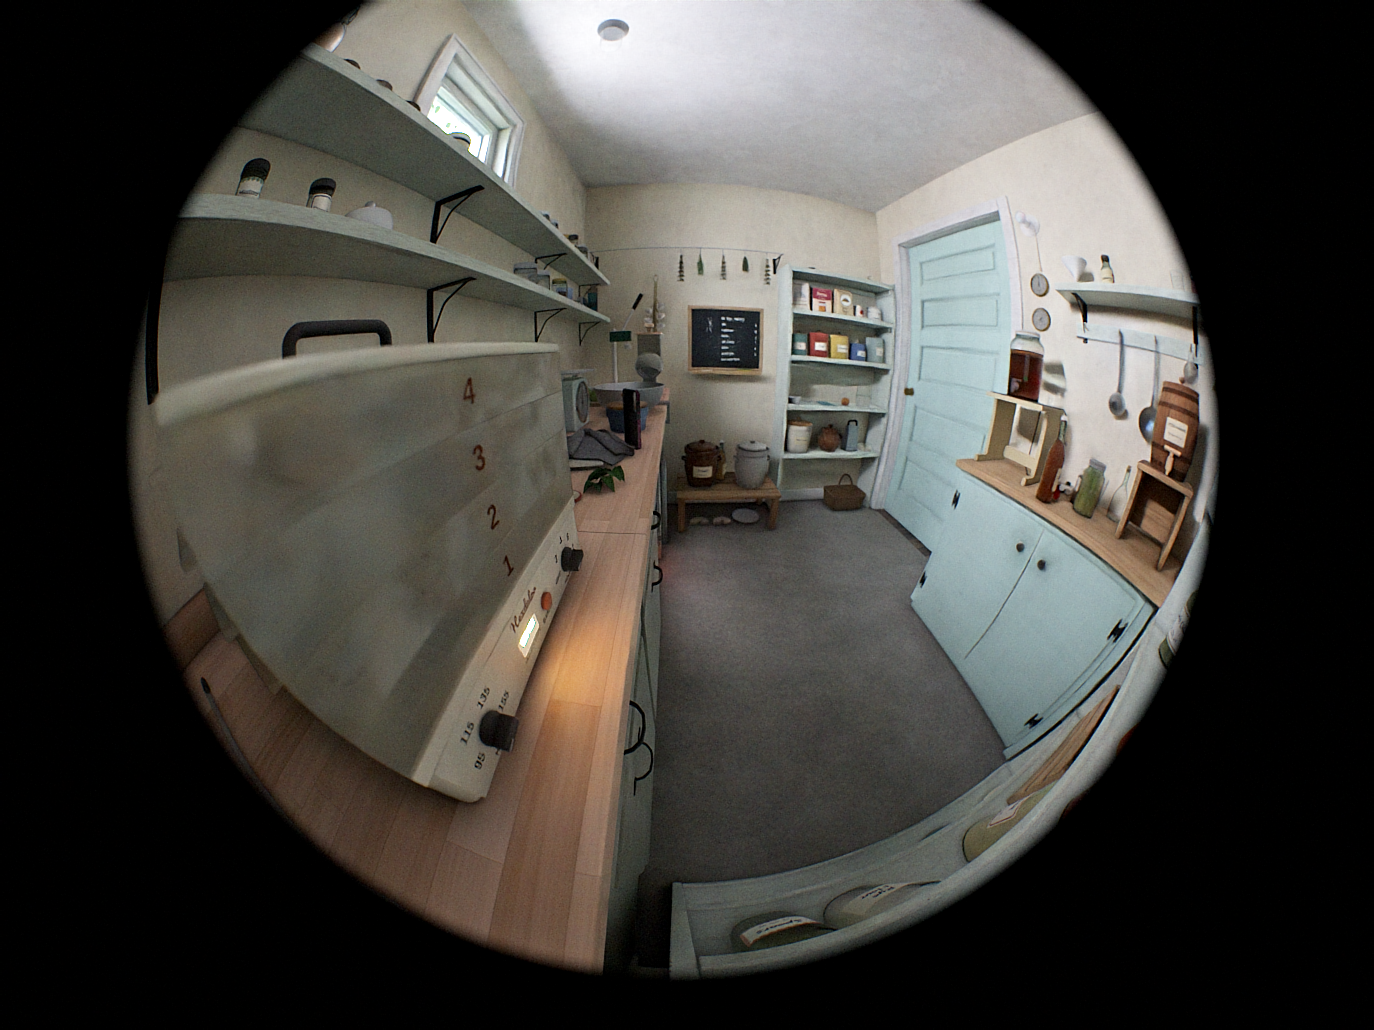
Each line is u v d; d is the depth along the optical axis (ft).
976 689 1.706
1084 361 1.298
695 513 7.085
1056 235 1.095
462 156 1.106
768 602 4.265
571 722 0.507
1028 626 1.303
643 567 1.202
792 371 6.618
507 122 1.951
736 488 6.422
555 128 2.956
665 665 3.237
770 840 0.961
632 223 5.626
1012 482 2.063
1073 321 1.340
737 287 6.072
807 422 6.531
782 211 5.442
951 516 2.952
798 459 7.267
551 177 3.559
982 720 1.287
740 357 6.508
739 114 2.808
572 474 2.023
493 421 0.593
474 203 1.794
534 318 3.947
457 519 0.442
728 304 6.195
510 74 1.445
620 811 0.514
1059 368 1.759
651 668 2.000
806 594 4.337
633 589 1.008
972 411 3.826
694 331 6.353
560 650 0.727
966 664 2.003
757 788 1.571
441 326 2.077
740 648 3.457
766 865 0.689
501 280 2.066
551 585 0.829
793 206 5.380
